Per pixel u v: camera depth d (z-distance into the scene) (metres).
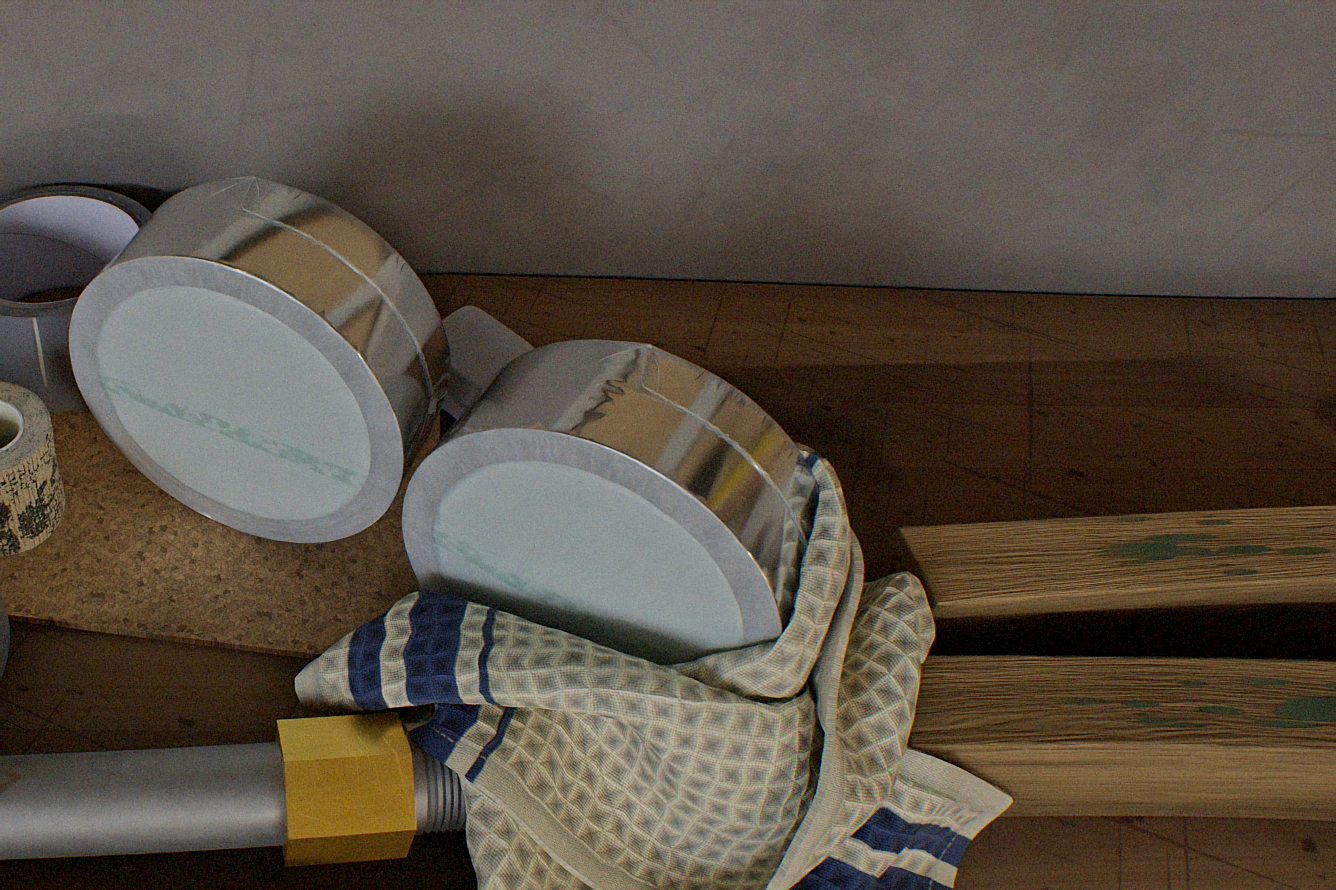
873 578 0.396
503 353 0.484
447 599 0.374
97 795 0.339
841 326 0.537
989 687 0.336
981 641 0.381
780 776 0.312
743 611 0.310
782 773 0.311
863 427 0.491
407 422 0.368
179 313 0.373
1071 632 0.381
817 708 0.321
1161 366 0.521
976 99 0.474
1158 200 0.513
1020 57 0.456
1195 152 0.491
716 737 0.309
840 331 0.535
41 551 0.441
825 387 0.508
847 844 0.324
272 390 0.378
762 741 0.308
